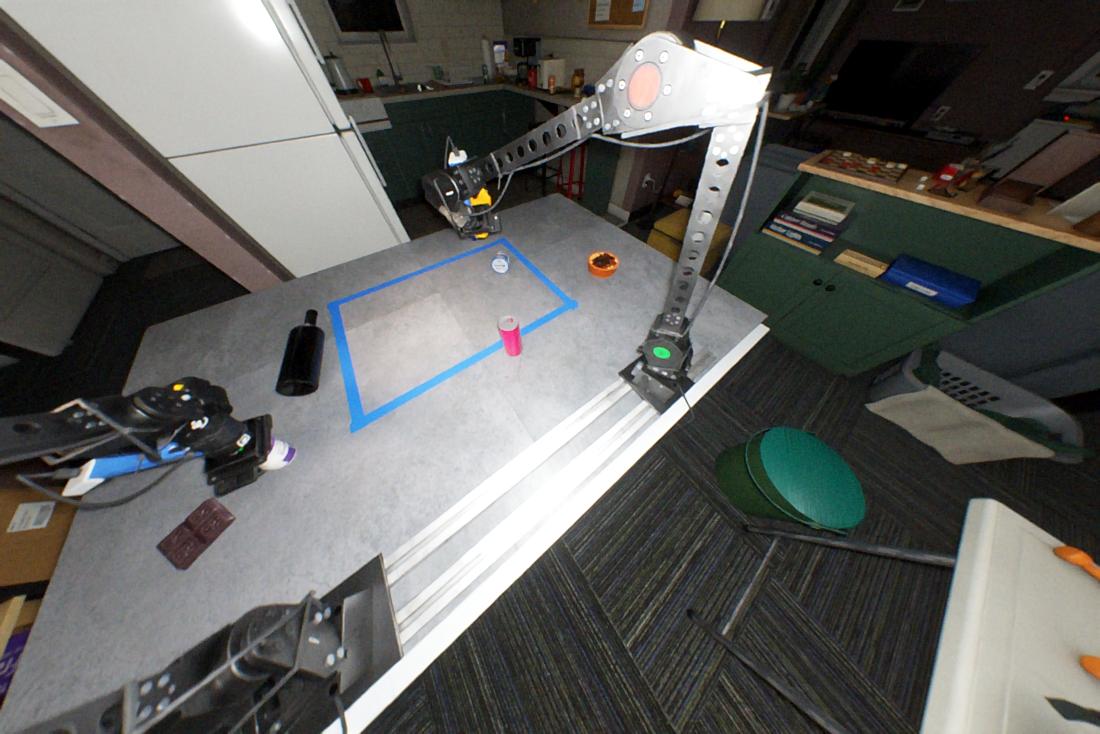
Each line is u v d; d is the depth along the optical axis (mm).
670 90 224
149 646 373
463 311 801
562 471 482
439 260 971
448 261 967
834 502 792
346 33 2112
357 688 323
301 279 900
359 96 2045
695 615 831
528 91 2236
